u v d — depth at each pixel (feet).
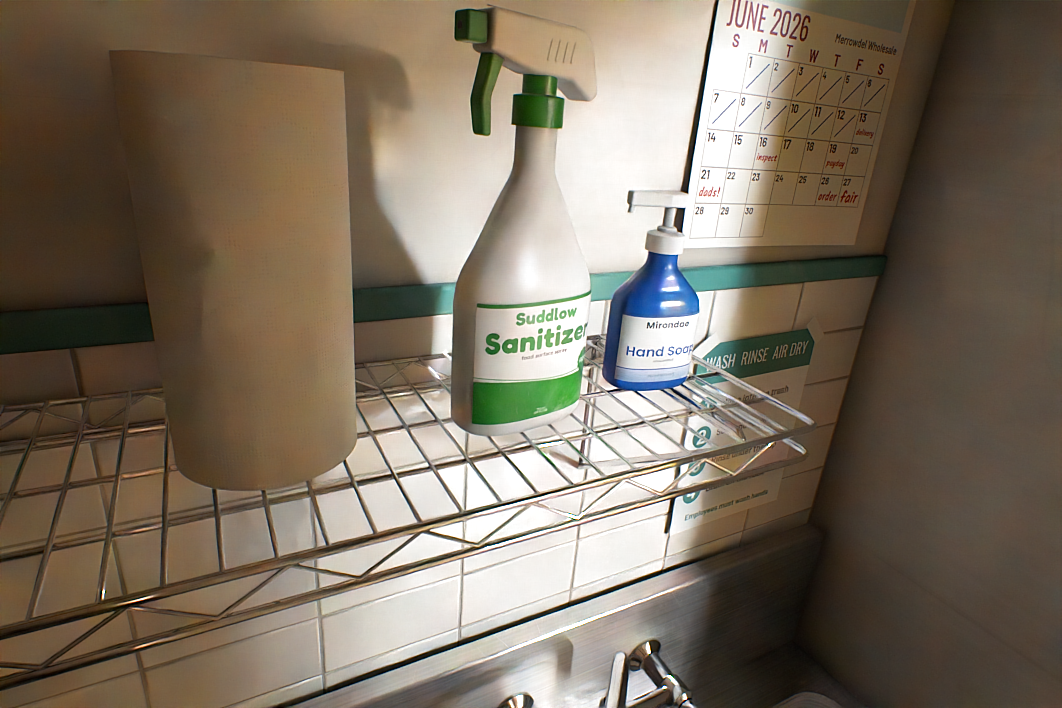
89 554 1.635
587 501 2.470
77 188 1.365
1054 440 2.336
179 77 0.904
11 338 1.372
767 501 3.051
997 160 2.398
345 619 2.112
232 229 0.994
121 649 0.937
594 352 2.200
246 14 1.396
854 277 2.744
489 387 1.367
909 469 2.845
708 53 2.011
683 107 2.041
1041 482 2.389
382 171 1.660
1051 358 2.316
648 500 1.402
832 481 3.214
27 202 1.333
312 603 2.024
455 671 2.263
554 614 2.540
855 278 2.774
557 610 2.627
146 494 1.648
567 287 1.382
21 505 1.516
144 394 1.532
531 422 1.454
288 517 1.871
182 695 1.919
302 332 1.113
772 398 1.760
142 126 0.946
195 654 1.897
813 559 3.248
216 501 1.140
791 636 3.451
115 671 1.787
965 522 2.654
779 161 2.313
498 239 1.294
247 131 0.950
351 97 1.559
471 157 1.762
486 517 2.247
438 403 1.976
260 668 2.020
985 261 2.474
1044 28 2.223
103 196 1.393
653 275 1.638
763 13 2.043
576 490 1.274
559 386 1.468
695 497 2.764
